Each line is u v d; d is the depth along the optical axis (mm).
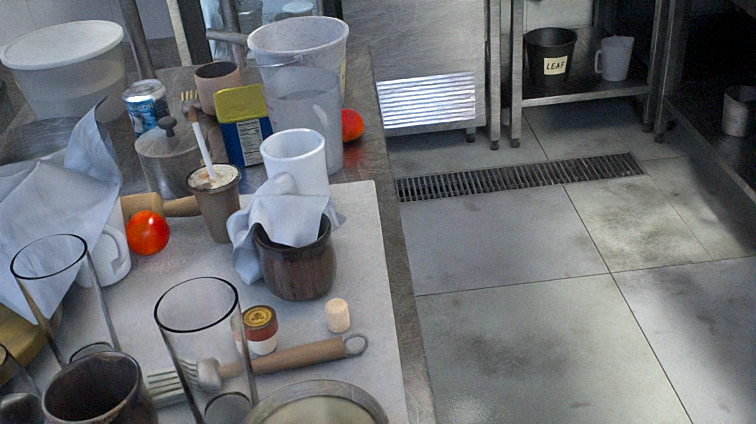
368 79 1419
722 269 2158
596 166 2703
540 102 2757
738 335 1934
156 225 917
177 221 1007
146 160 1087
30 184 839
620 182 2589
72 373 672
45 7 3178
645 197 2499
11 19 3194
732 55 2910
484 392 1852
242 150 1158
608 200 2504
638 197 2503
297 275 807
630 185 2568
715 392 1785
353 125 1190
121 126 1345
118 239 831
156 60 3343
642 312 2039
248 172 1163
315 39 1311
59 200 849
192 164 1095
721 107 2562
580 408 1783
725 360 1867
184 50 2543
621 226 2376
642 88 2756
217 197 903
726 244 2252
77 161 928
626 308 2058
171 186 1101
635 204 2470
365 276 871
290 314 827
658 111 2727
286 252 789
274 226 841
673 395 1790
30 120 1404
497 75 2682
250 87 1226
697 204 2439
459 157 2833
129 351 799
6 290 787
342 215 909
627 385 1829
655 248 2267
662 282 2134
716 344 1915
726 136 2396
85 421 611
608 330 1993
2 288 788
